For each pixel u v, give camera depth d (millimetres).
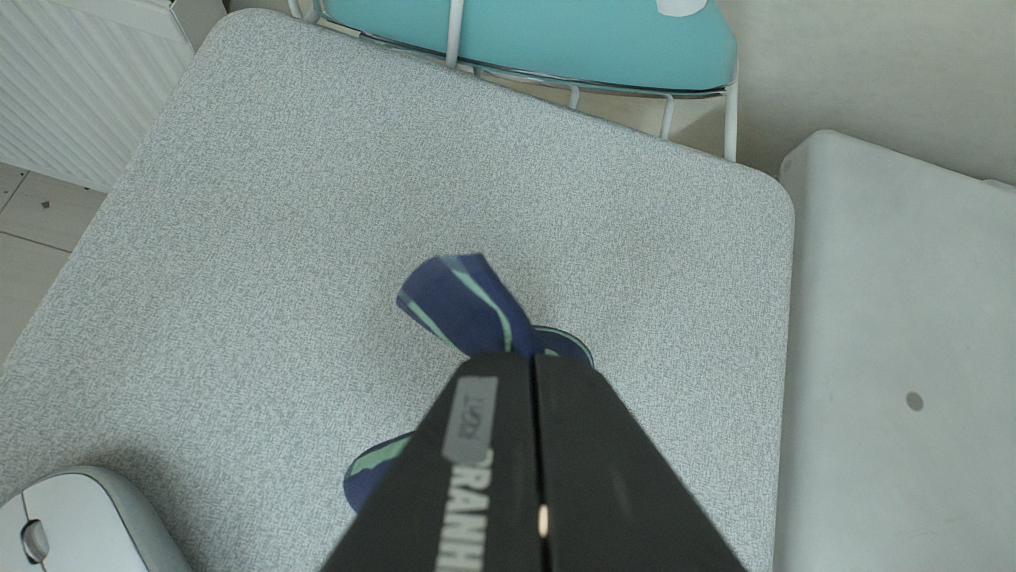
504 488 88
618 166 321
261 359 251
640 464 96
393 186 292
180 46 525
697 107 560
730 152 363
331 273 270
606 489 91
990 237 390
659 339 288
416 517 82
